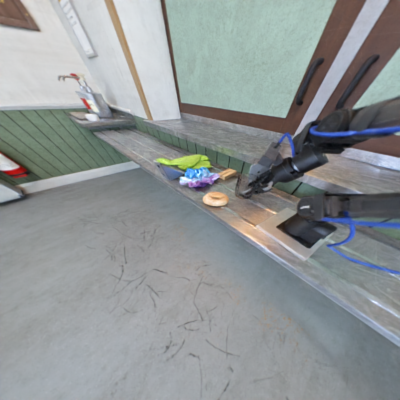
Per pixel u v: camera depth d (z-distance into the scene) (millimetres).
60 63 1106
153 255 1039
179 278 922
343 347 704
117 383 590
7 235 1115
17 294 816
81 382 588
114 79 997
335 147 254
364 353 691
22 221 1230
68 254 1016
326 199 219
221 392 584
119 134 1011
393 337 224
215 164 686
